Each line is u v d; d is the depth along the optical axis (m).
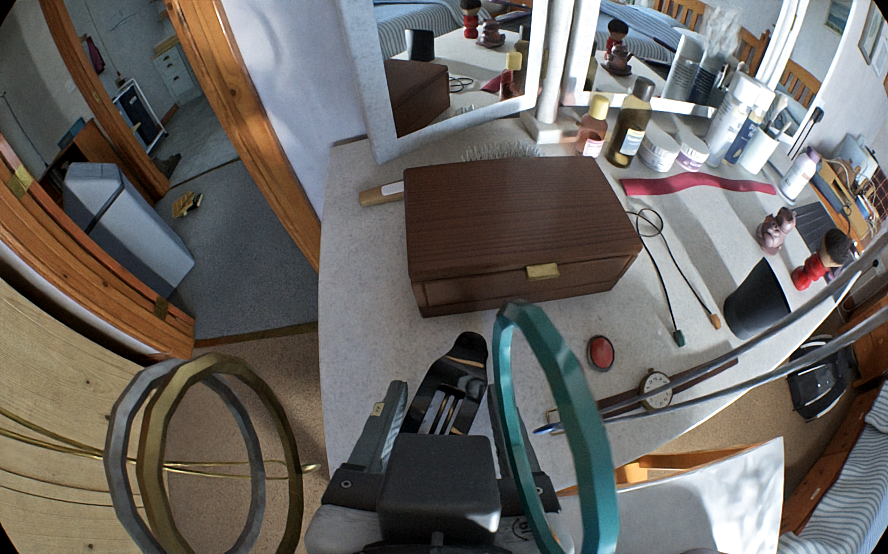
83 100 0.733
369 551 0.056
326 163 0.450
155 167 1.519
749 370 0.208
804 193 0.348
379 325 0.265
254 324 1.096
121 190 0.746
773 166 0.375
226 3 0.195
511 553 0.061
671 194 0.332
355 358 0.251
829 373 0.530
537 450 0.205
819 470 0.400
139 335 0.751
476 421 0.221
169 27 2.021
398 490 0.066
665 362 0.229
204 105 2.472
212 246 1.327
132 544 0.363
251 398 0.943
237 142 0.355
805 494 0.380
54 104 0.571
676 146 0.327
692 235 0.297
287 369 1.002
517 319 0.056
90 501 0.298
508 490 0.090
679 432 0.195
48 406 0.293
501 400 0.093
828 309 0.217
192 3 0.165
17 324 0.235
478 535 0.061
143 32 1.626
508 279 0.222
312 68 0.312
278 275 1.208
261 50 0.267
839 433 0.460
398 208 0.332
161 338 0.858
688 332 0.240
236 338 1.063
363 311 0.273
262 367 1.005
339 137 0.415
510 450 0.089
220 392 0.078
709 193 0.334
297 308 1.125
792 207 0.324
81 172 0.581
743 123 0.298
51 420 0.287
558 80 0.319
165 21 1.911
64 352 0.425
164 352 0.894
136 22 1.433
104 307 0.585
